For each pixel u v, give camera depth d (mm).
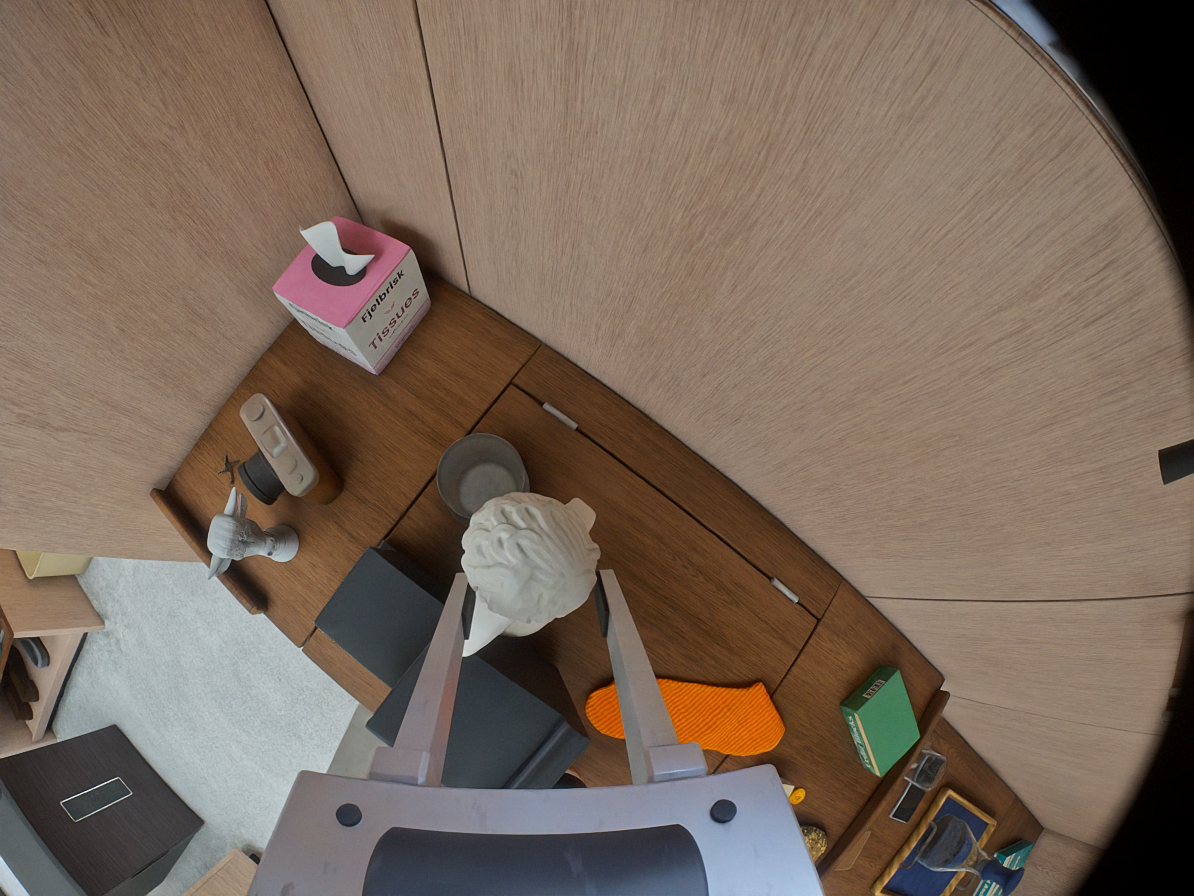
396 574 389
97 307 306
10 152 141
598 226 306
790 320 254
